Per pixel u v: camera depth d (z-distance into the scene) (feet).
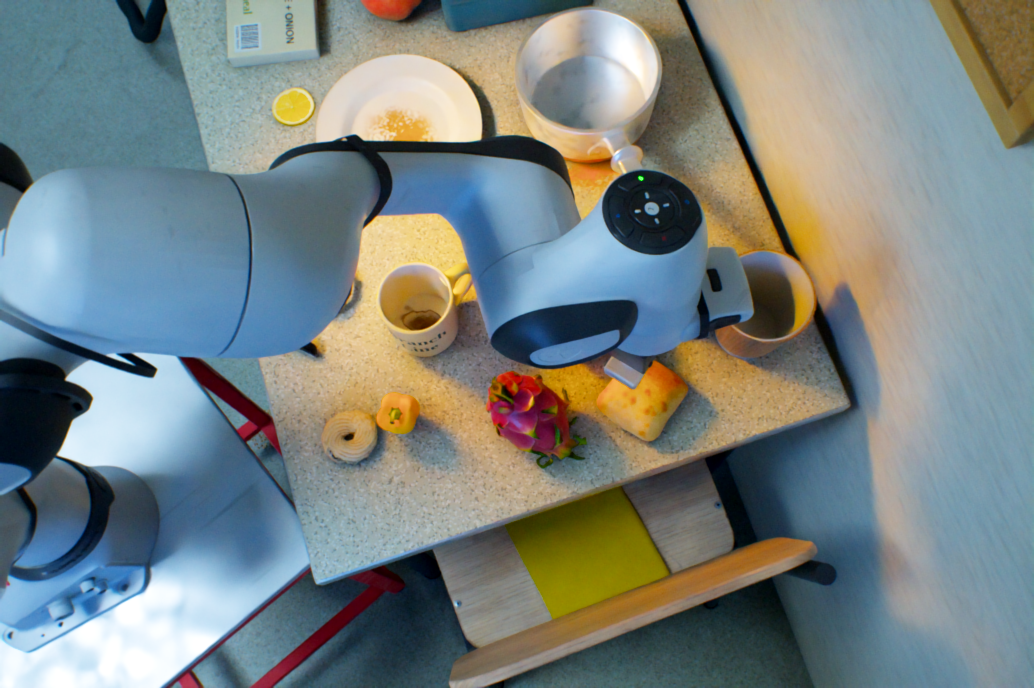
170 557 3.693
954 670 3.551
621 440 3.561
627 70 3.948
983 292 2.582
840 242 3.364
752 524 5.834
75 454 3.813
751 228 3.777
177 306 1.744
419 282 3.599
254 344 1.897
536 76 3.930
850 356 3.588
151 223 1.701
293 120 3.946
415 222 3.819
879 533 3.856
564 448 3.475
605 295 2.324
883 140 2.851
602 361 3.645
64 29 6.942
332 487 3.540
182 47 4.064
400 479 3.542
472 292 3.733
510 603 4.347
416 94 3.956
